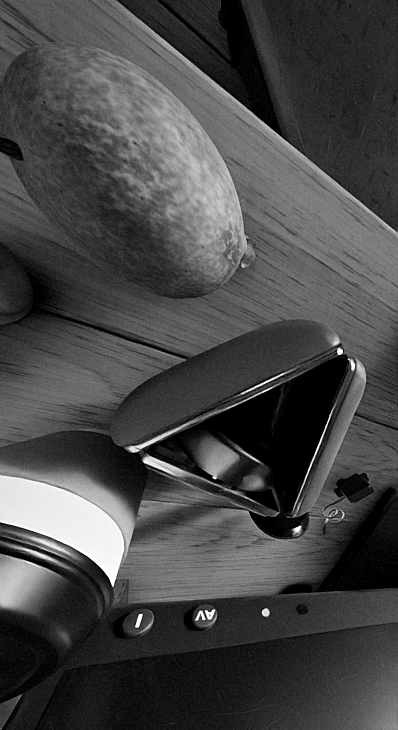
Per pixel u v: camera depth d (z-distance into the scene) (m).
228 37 0.337
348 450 0.179
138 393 0.064
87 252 0.067
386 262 0.123
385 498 0.209
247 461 0.087
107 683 0.089
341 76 0.312
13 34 0.068
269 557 0.215
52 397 0.112
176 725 0.085
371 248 0.118
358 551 0.228
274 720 0.095
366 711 0.108
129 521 0.085
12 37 0.068
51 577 0.050
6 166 0.078
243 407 0.140
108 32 0.071
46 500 0.060
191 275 0.076
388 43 0.310
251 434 0.119
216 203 0.067
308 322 0.067
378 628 0.152
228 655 0.110
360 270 0.121
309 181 0.100
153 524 0.163
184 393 0.063
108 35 0.072
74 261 0.092
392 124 0.348
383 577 0.269
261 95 0.324
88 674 0.089
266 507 0.099
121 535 0.079
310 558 0.234
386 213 0.399
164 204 0.059
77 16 0.069
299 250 0.110
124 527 0.079
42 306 0.097
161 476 0.147
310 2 0.278
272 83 0.301
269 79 0.299
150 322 0.108
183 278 0.076
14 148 0.051
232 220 0.074
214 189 0.065
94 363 0.110
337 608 0.156
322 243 0.112
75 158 0.050
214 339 0.119
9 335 0.098
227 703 0.095
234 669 0.106
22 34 0.068
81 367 0.109
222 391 0.064
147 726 0.082
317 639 0.132
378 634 0.148
